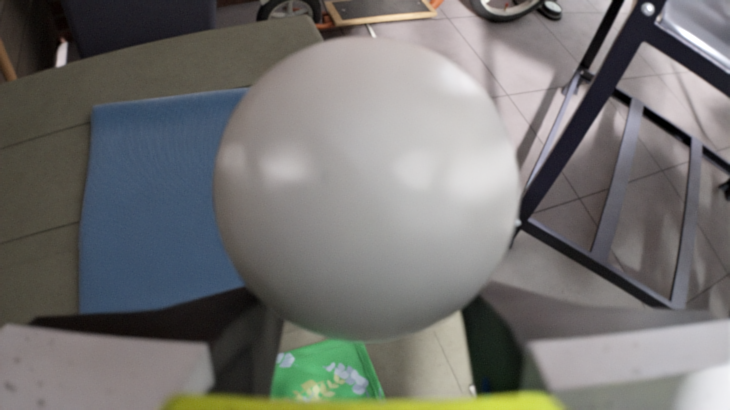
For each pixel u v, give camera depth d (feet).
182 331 0.243
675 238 4.177
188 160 1.750
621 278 3.425
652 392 0.178
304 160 0.240
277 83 0.267
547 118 4.795
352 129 0.238
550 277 3.772
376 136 0.237
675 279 3.462
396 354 1.472
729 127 5.396
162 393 0.180
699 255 4.107
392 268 0.245
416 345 1.495
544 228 3.562
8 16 2.840
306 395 1.366
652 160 4.721
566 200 4.232
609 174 4.496
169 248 1.550
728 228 4.370
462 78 0.277
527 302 0.295
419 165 0.238
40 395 0.170
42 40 3.780
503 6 5.894
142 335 0.237
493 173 0.260
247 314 0.289
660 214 4.315
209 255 1.557
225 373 0.237
